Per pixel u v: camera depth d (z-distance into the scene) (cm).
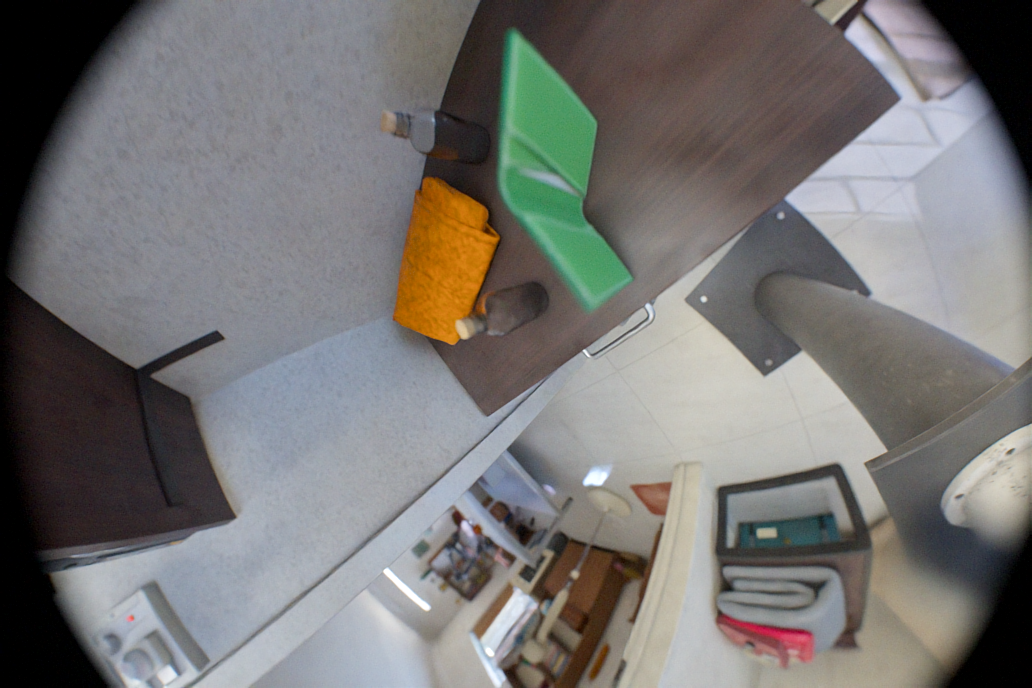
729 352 63.8
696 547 57.8
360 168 16.9
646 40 6.0
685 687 26.4
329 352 33.0
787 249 39.2
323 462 25.4
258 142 7.8
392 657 125.2
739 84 5.1
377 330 40.5
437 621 237.2
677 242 12.1
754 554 48.5
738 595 44.3
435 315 28.5
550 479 197.1
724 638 42.8
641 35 5.9
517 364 28.8
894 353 8.5
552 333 22.7
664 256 13.1
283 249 16.8
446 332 30.6
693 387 78.1
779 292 36.4
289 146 10.0
